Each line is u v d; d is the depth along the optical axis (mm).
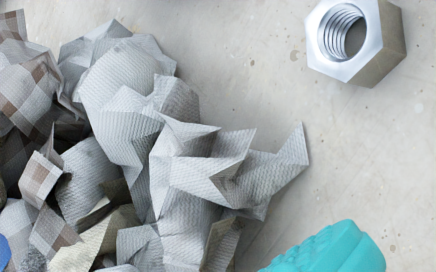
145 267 226
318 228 190
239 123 224
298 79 201
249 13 223
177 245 189
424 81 161
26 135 257
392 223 167
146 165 240
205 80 242
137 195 242
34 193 220
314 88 195
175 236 190
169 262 187
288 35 205
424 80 161
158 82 203
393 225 166
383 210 170
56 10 378
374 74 168
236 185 196
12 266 238
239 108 224
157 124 211
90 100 222
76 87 287
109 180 266
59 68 287
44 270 237
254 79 218
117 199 257
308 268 68
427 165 159
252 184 193
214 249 185
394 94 169
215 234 183
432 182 157
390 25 161
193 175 179
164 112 199
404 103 166
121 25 284
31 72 252
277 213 205
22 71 251
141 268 230
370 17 159
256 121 216
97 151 259
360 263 74
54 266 209
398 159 167
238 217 221
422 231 158
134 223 241
